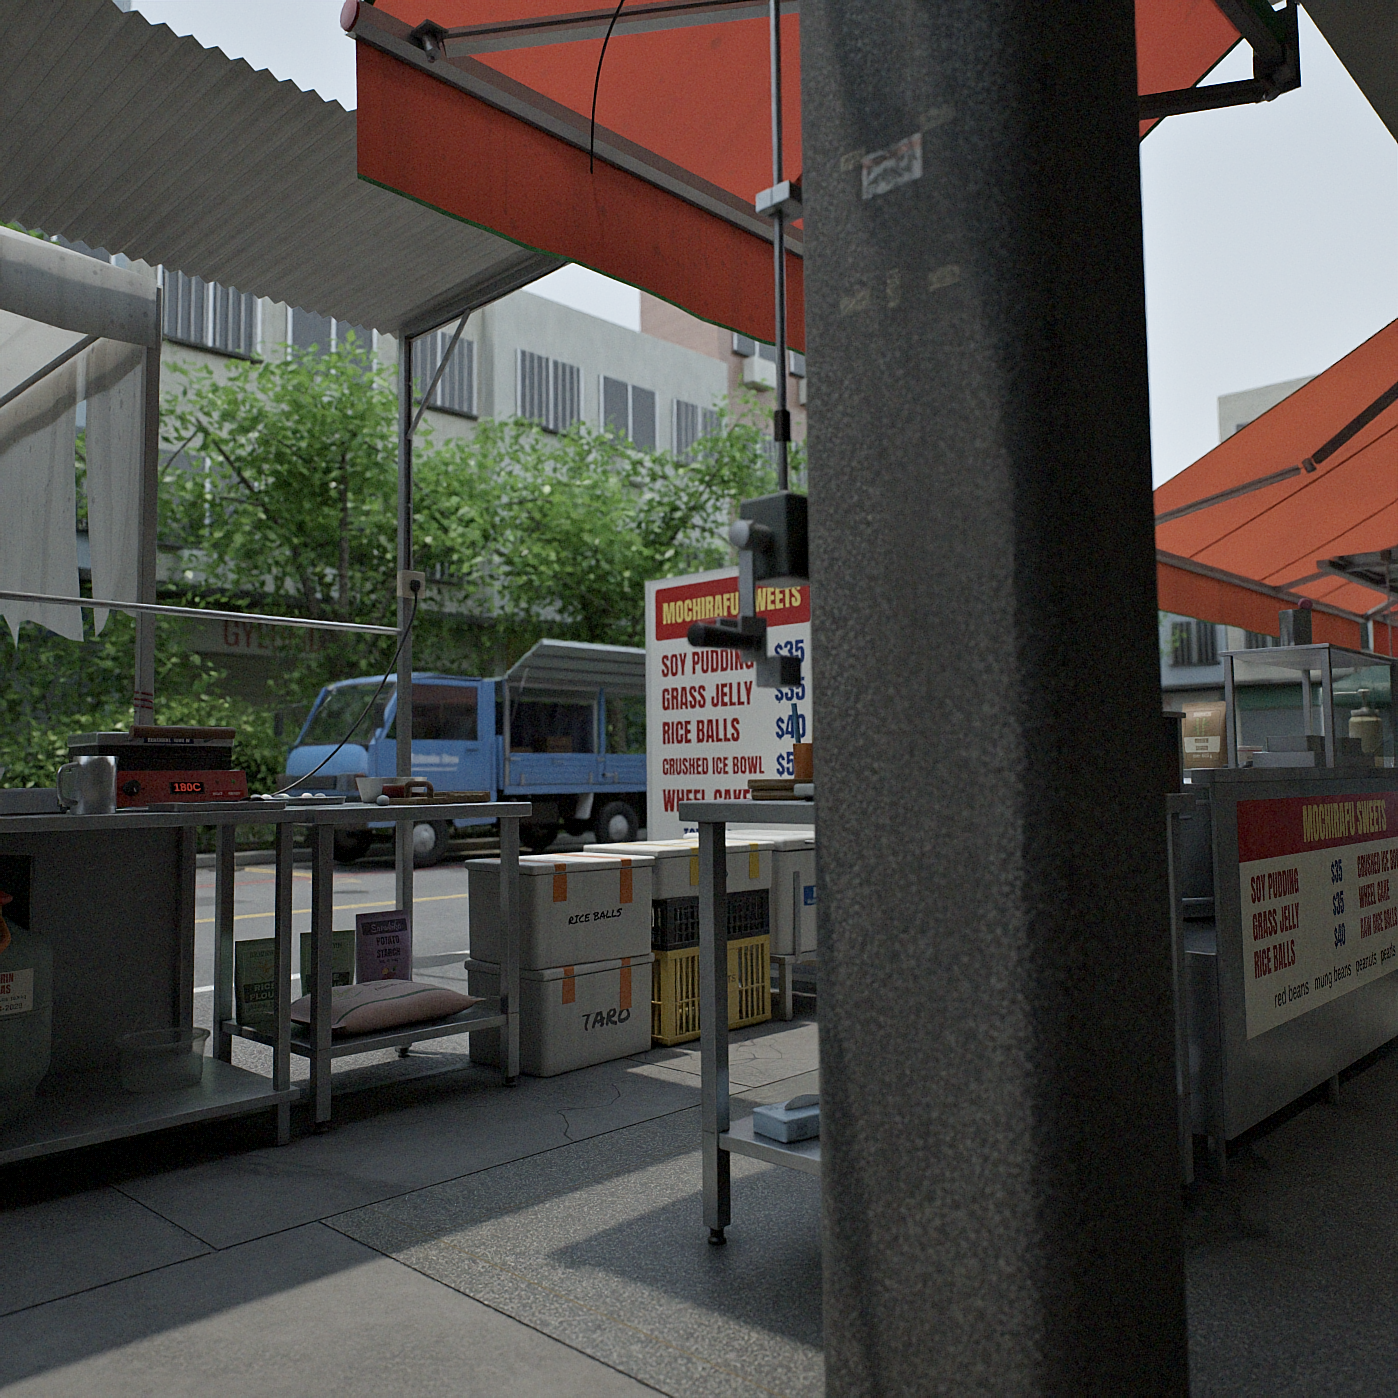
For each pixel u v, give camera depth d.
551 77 2.681
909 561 1.408
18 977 2.525
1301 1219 2.226
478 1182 2.484
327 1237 2.194
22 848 2.917
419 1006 3.101
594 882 3.521
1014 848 1.301
